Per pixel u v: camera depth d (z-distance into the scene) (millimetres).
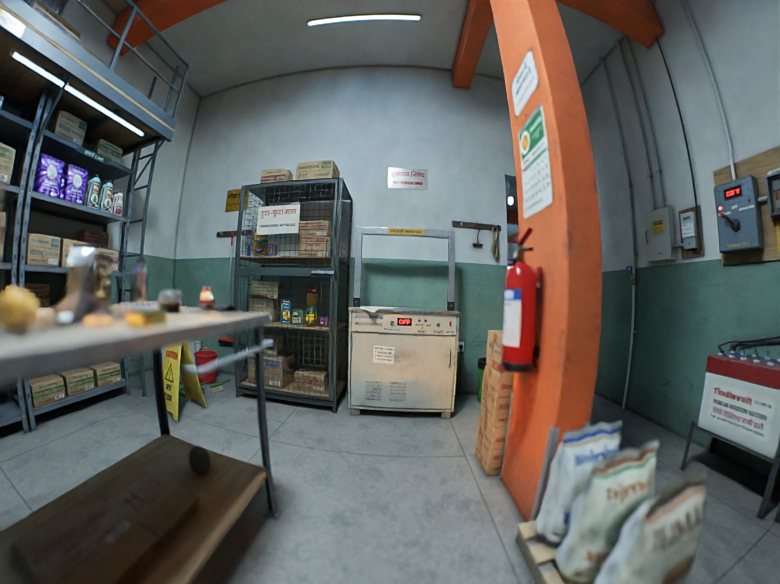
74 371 1180
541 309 1066
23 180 639
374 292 2812
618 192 2080
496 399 1351
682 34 866
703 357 1084
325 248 2390
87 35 953
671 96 1162
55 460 647
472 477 1363
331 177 2365
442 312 2160
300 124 2819
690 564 253
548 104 885
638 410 1726
